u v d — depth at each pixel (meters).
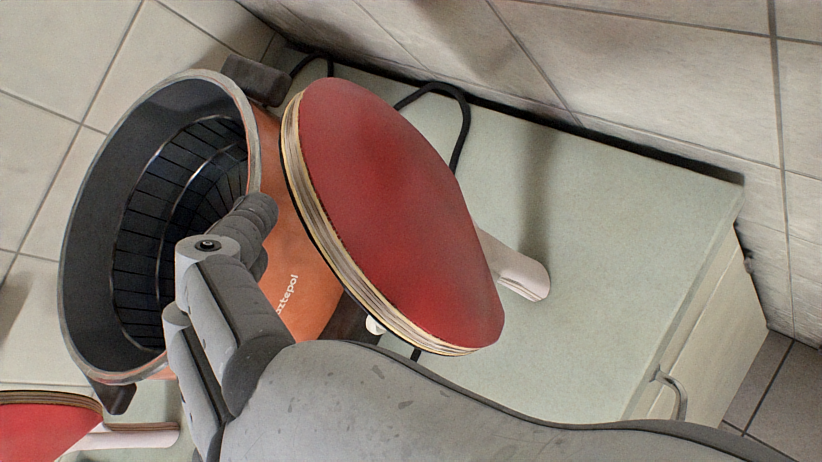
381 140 0.294
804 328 0.876
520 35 0.344
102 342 0.491
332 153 0.242
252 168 0.391
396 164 0.296
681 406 0.438
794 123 0.281
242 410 0.105
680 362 0.528
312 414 0.096
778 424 1.029
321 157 0.232
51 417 0.485
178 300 0.151
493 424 0.090
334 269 0.222
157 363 0.392
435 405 0.093
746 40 0.235
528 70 0.394
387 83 0.584
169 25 0.600
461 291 0.288
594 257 0.413
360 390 0.096
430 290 0.259
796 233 0.446
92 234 0.543
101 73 0.572
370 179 0.261
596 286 0.406
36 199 0.574
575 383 0.396
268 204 0.194
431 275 0.267
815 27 0.206
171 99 0.515
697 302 0.479
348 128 0.268
